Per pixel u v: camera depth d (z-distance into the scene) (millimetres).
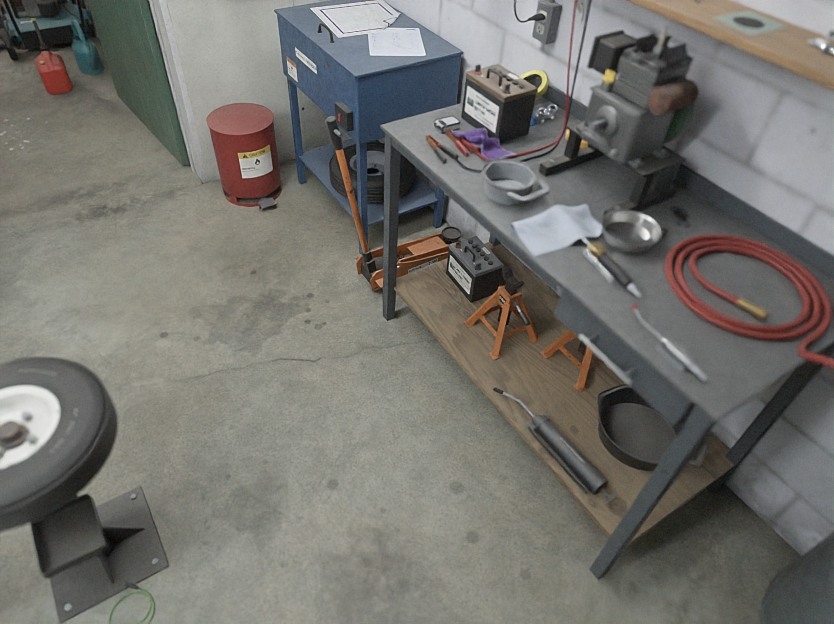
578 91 1963
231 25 2705
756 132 1515
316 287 2621
